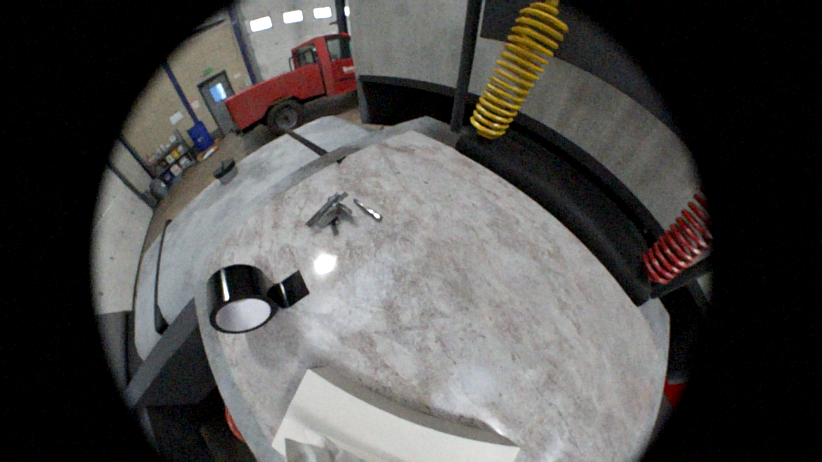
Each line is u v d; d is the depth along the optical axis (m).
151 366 0.154
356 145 0.439
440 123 0.521
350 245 0.284
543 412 0.159
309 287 0.251
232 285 0.156
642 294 0.194
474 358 0.206
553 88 0.252
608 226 0.258
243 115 1.757
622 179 0.247
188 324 0.223
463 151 0.404
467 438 0.122
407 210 0.317
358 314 0.234
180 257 0.326
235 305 0.208
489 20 0.160
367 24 0.387
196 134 2.507
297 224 0.307
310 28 2.624
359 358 0.208
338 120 0.654
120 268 0.898
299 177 0.379
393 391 0.189
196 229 0.375
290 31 2.367
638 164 0.187
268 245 0.287
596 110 0.204
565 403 0.159
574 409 0.151
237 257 0.275
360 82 0.707
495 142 0.373
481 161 0.386
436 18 0.268
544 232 0.301
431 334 0.222
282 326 0.222
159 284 0.280
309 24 2.480
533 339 0.212
